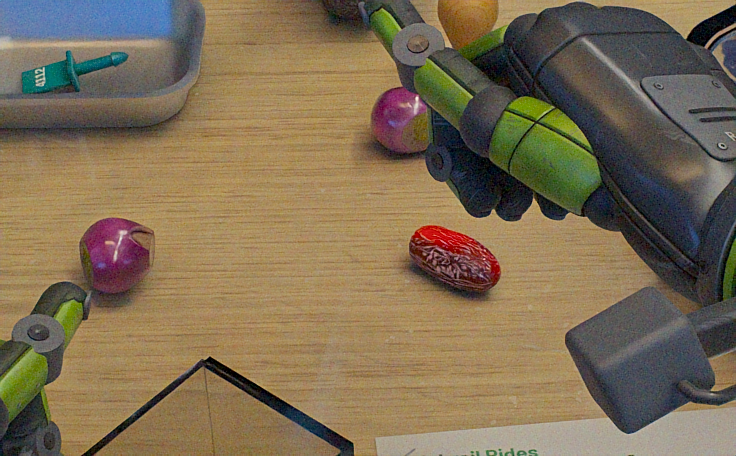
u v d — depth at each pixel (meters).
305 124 0.935
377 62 0.976
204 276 0.847
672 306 0.409
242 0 1.025
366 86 0.959
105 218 0.832
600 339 0.410
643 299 0.416
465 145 0.588
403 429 0.770
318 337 0.814
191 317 0.826
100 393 0.790
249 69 0.973
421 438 0.764
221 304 0.832
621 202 0.512
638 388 0.405
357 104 0.947
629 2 1.014
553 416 0.774
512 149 0.534
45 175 0.908
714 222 0.490
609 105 0.520
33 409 0.587
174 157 0.916
